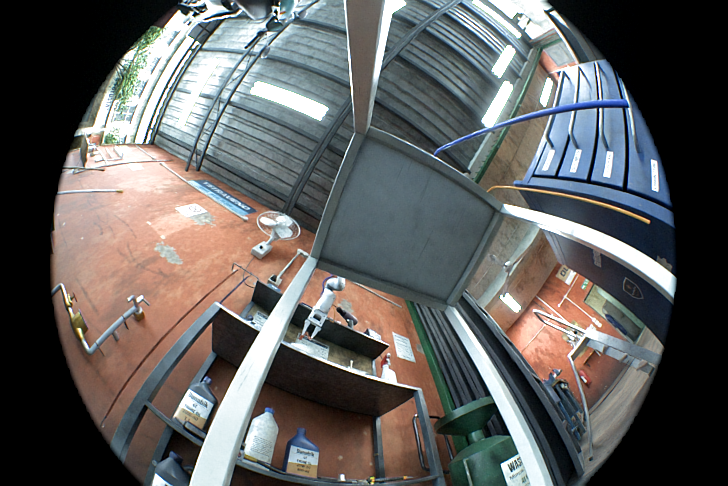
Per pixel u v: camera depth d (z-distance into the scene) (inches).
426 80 70.60
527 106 75.69
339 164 90.11
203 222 48.84
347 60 64.55
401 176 15.03
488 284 134.25
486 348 42.86
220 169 82.78
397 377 45.16
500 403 8.11
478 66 62.20
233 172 85.74
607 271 7.37
